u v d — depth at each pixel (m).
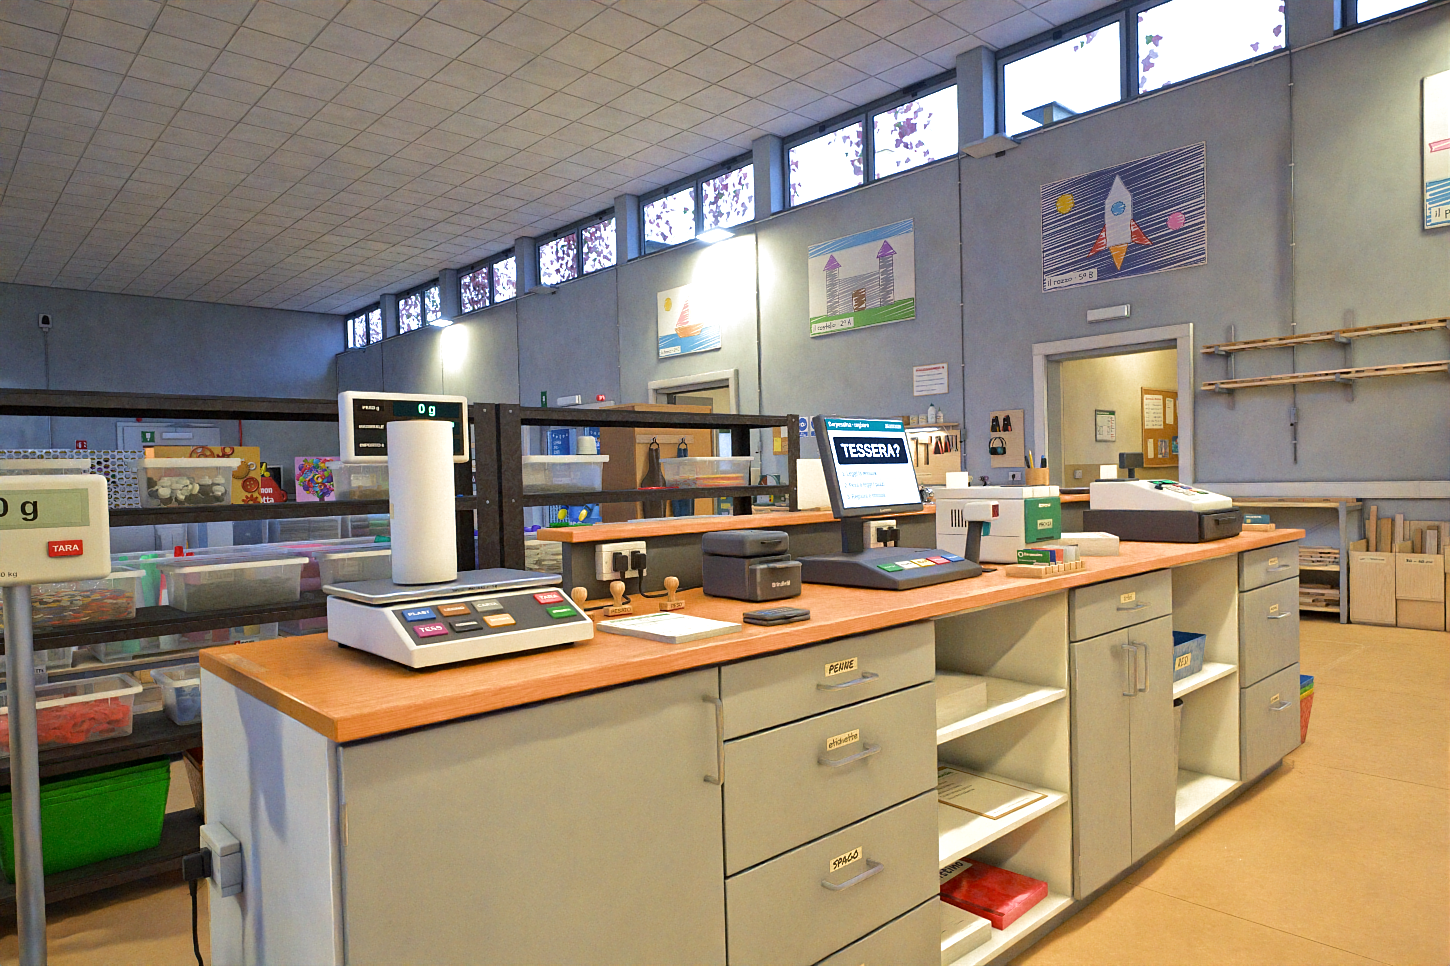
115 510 2.565
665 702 1.381
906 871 1.791
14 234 14.753
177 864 2.634
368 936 1.078
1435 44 6.414
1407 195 6.563
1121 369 9.838
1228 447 7.503
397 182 12.698
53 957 2.314
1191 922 2.340
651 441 7.834
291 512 2.844
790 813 1.567
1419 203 6.513
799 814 1.583
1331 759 3.581
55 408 2.761
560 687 1.233
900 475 2.289
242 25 8.277
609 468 8.003
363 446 1.513
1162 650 2.615
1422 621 6.232
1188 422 7.669
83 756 2.485
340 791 1.064
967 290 9.261
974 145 8.757
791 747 1.569
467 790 1.163
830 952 1.638
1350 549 6.522
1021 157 8.771
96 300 19.086
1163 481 3.289
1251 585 3.112
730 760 1.472
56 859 2.513
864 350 10.266
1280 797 3.192
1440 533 6.481
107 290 19.047
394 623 1.284
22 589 1.284
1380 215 6.685
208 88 9.561
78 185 12.475
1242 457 7.427
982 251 9.118
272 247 15.974
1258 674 3.160
